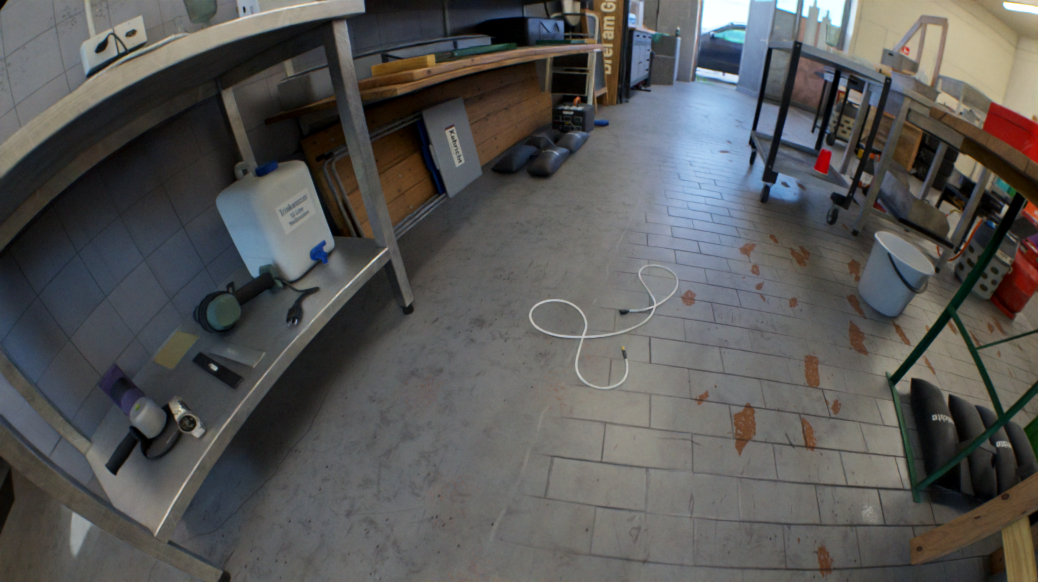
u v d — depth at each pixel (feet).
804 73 14.383
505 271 3.995
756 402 2.896
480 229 4.614
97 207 1.425
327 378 3.113
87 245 1.455
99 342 1.809
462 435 2.750
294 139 3.164
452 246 4.372
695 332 3.393
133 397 1.629
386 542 2.251
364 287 3.931
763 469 2.527
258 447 2.667
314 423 2.818
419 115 4.289
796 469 2.511
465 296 3.742
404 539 2.269
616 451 2.657
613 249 4.260
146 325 2.268
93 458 1.642
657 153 6.743
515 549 2.243
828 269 4.227
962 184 3.988
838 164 8.132
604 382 3.035
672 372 3.095
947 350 3.349
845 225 5.239
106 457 1.660
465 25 4.798
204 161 2.278
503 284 3.849
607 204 5.045
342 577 2.090
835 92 4.811
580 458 2.627
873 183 4.215
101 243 1.585
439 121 4.551
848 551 2.087
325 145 3.417
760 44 13.216
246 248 2.524
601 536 2.288
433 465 2.600
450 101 4.620
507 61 3.522
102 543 1.922
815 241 4.702
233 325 2.373
